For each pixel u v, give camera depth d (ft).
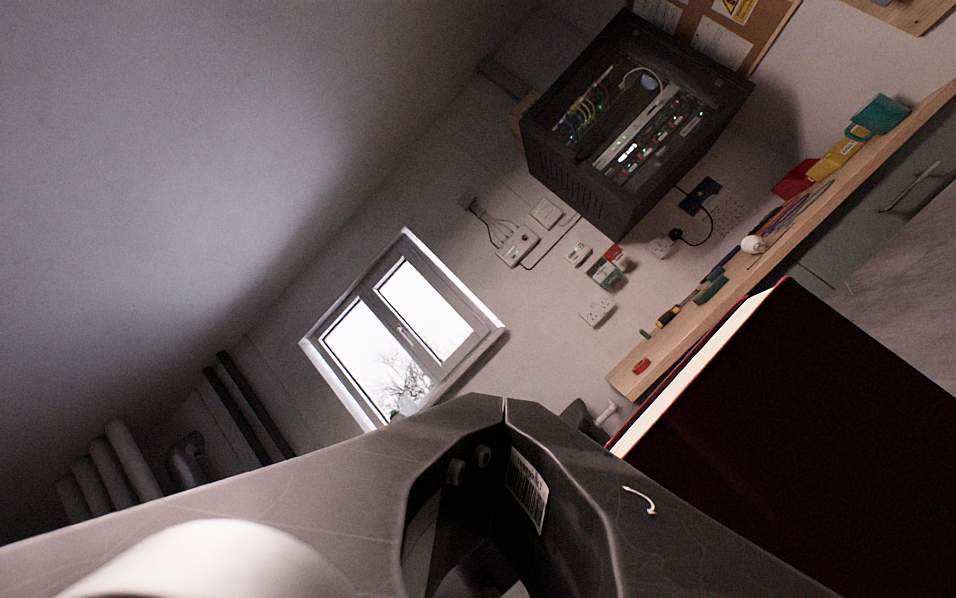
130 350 5.086
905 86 3.212
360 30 4.198
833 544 0.492
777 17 3.521
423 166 6.117
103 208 3.646
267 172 4.639
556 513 0.177
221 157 4.105
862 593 0.474
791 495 0.514
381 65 4.706
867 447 0.526
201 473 6.118
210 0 3.117
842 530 0.497
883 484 0.511
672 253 4.941
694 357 0.694
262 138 4.283
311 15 3.737
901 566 0.480
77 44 2.766
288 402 6.129
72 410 5.112
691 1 4.028
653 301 4.922
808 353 0.573
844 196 3.011
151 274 4.506
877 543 0.490
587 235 5.266
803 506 0.508
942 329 1.265
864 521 0.498
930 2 2.672
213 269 5.108
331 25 3.940
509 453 0.230
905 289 1.607
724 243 4.794
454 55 5.447
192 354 6.012
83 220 3.598
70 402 4.994
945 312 1.316
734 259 4.247
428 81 5.448
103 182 3.494
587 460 0.190
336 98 4.588
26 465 5.223
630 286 5.023
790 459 0.528
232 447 6.340
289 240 5.739
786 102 4.138
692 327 3.240
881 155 2.982
